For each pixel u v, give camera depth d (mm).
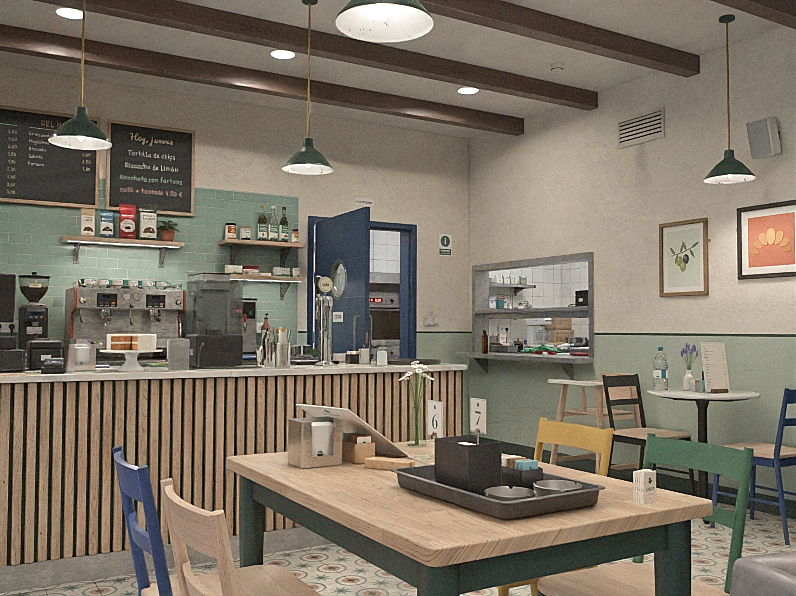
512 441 6876
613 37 4827
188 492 3638
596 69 5546
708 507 1677
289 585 1991
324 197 6751
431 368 4312
